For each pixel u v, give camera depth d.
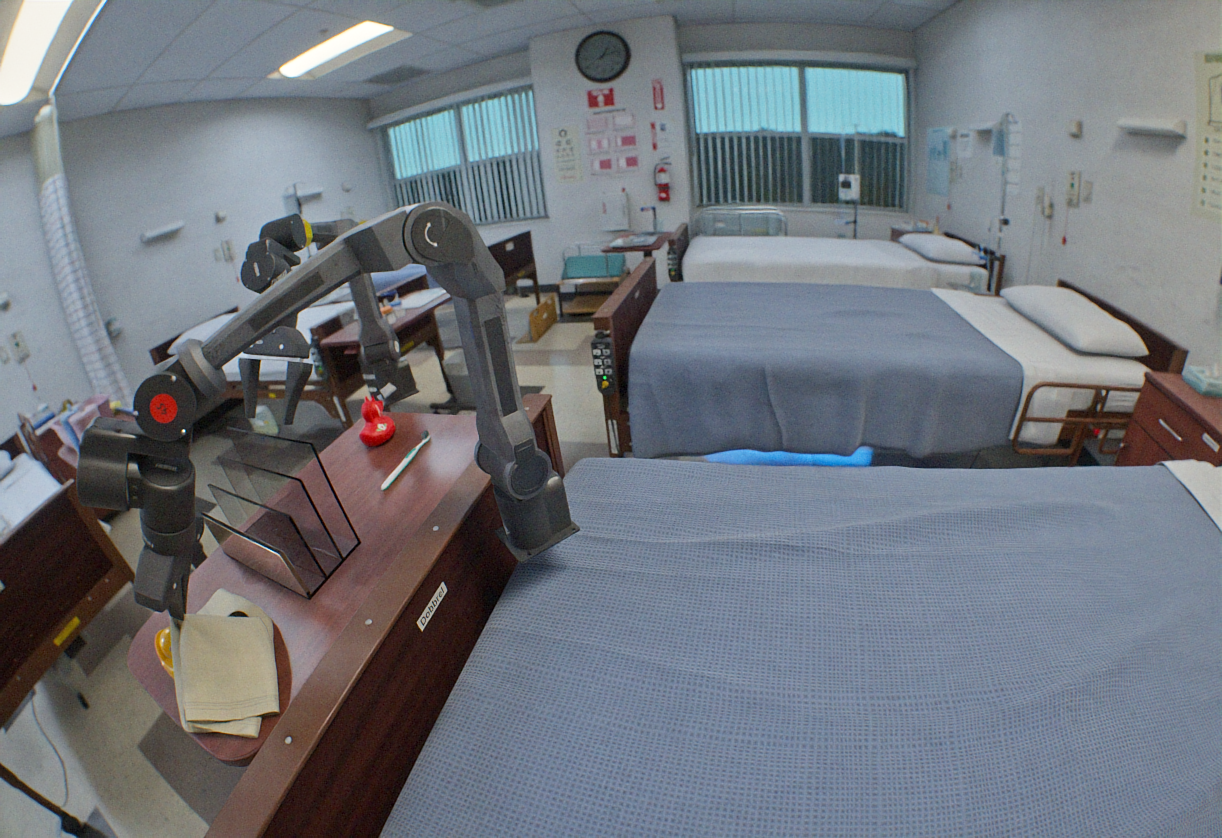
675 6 2.904
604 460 0.875
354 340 1.703
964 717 0.350
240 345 0.294
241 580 0.532
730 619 0.538
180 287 2.597
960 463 1.792
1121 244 1.208
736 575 0.600
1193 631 0.276
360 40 2.548
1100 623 0.373
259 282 0.486
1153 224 0.980
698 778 0.365
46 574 0.618
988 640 0.422
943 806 0.273
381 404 0.872
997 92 1.943
